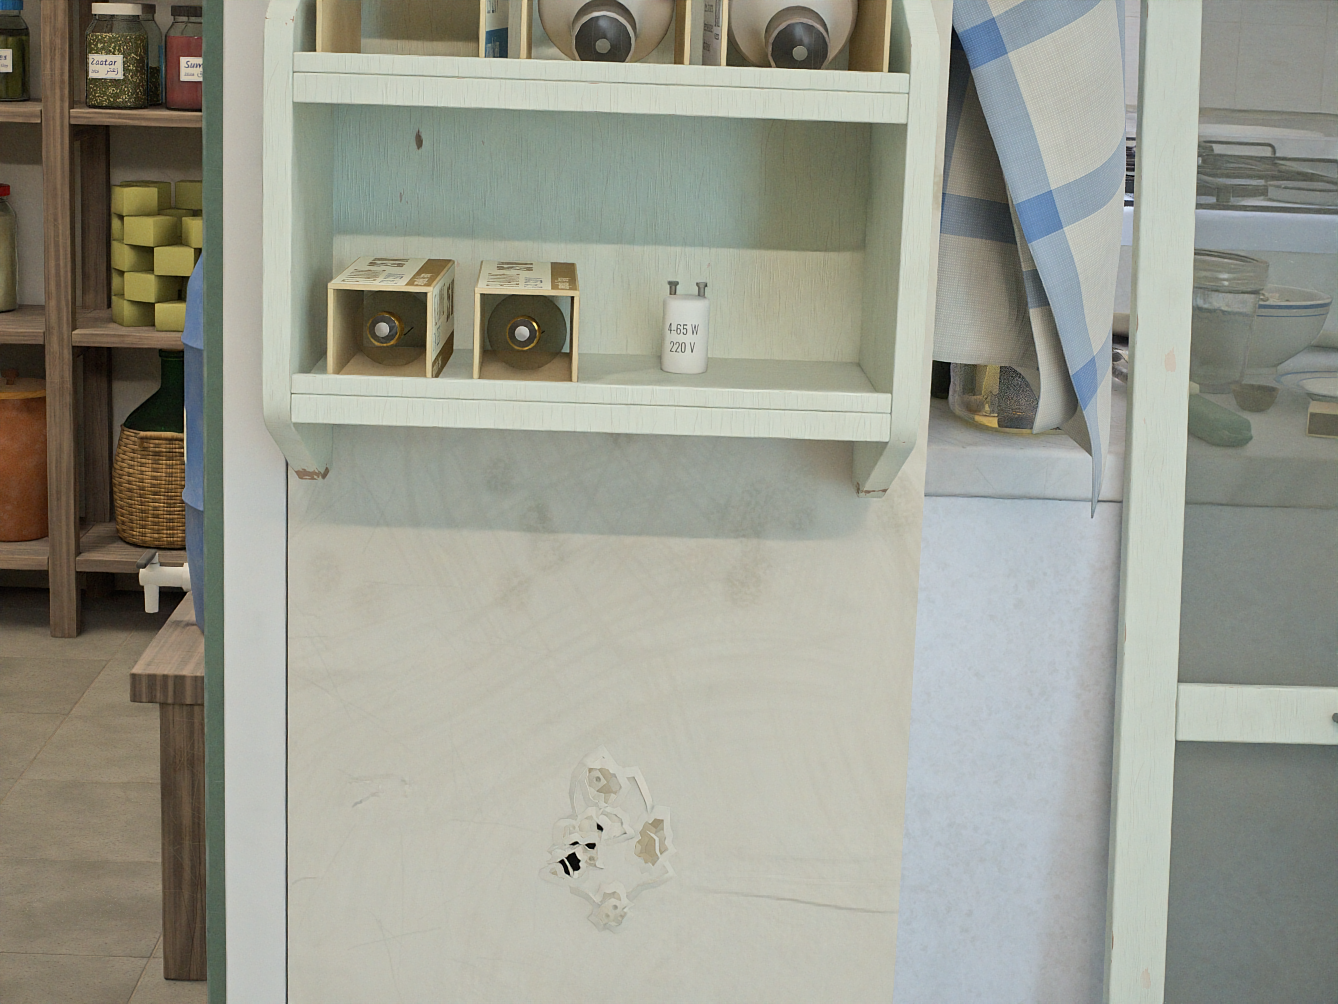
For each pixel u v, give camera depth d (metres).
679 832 1.165
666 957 1.179
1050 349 1.161
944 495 1.356
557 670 1.147
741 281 1.103
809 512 1.132
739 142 1.089
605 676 1.148
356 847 1.164
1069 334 1.142
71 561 3.947
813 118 0.950
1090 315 1.151
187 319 2.623
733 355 1.110
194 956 2.631
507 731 1.153
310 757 1.154
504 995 1.181
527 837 1.164
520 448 1.123
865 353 1.084
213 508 1.333
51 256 3.840
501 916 1.173
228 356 1.112
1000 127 1.117
